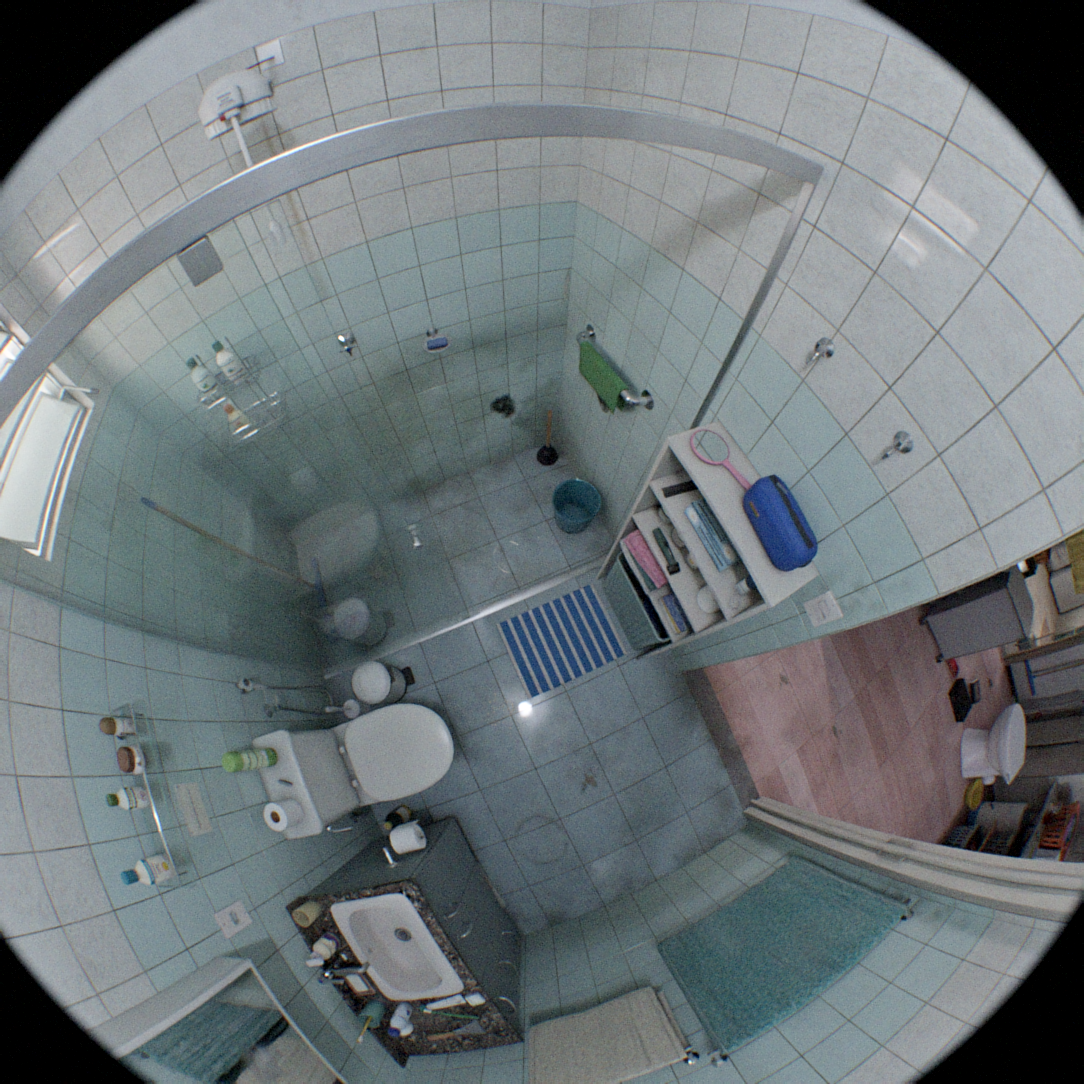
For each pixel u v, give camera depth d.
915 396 0.388
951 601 1.634
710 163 0.472
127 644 0.634
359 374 1.316
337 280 0.922
